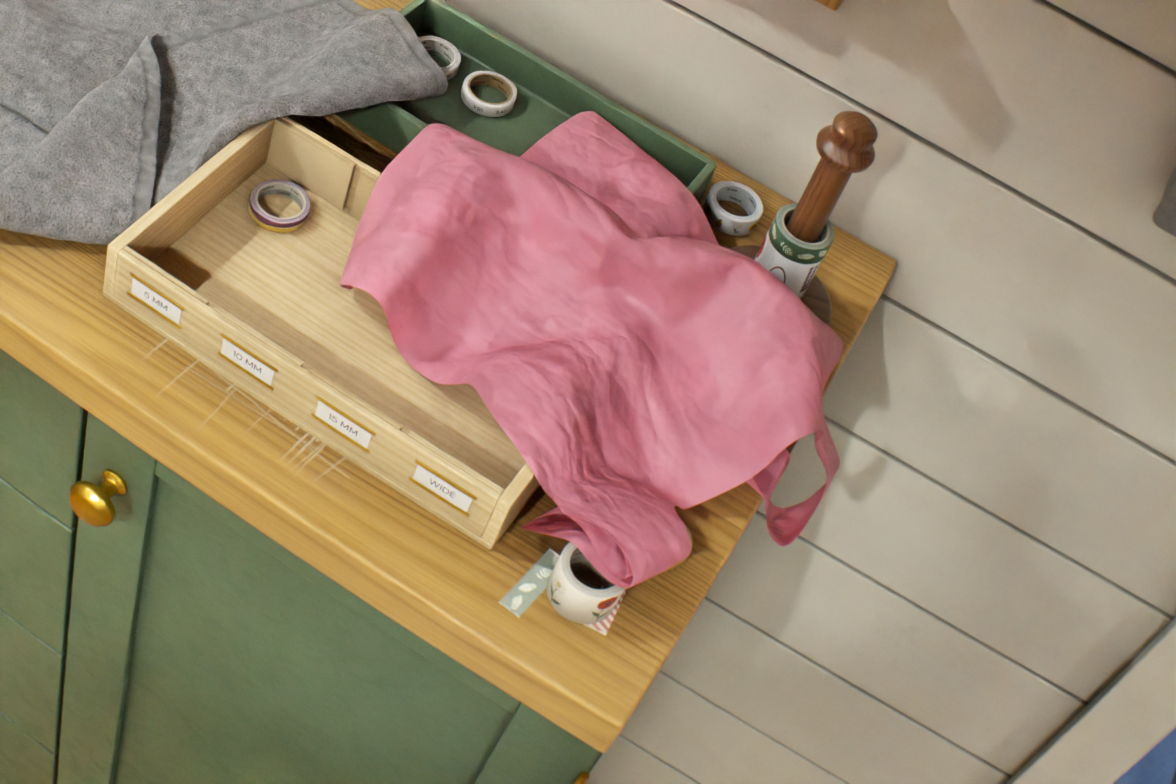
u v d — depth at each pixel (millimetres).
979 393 1170
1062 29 1001
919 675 1345
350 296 1024
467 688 953
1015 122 1051
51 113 1058
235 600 1048
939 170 1101
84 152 1028
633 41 1192
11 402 1064
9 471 1116
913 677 1350
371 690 1014
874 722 1405
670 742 1581
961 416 1189
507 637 865
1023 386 1145
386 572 883
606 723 841
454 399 978
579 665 860
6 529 1166
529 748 938
